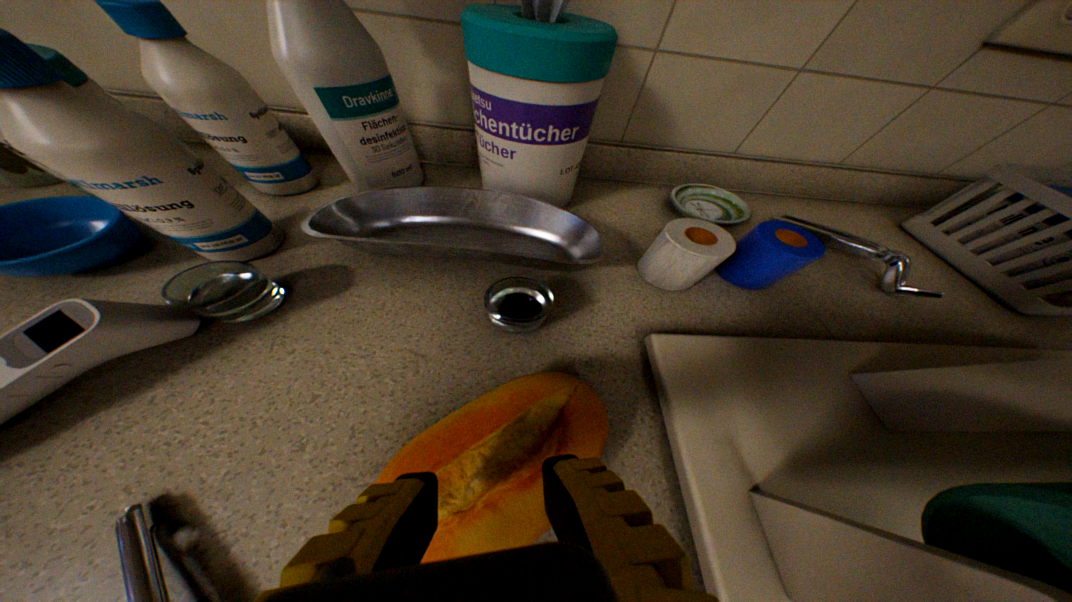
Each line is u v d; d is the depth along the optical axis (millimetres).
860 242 302
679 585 51
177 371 175
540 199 293
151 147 157
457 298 232
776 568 130
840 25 243
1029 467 172
